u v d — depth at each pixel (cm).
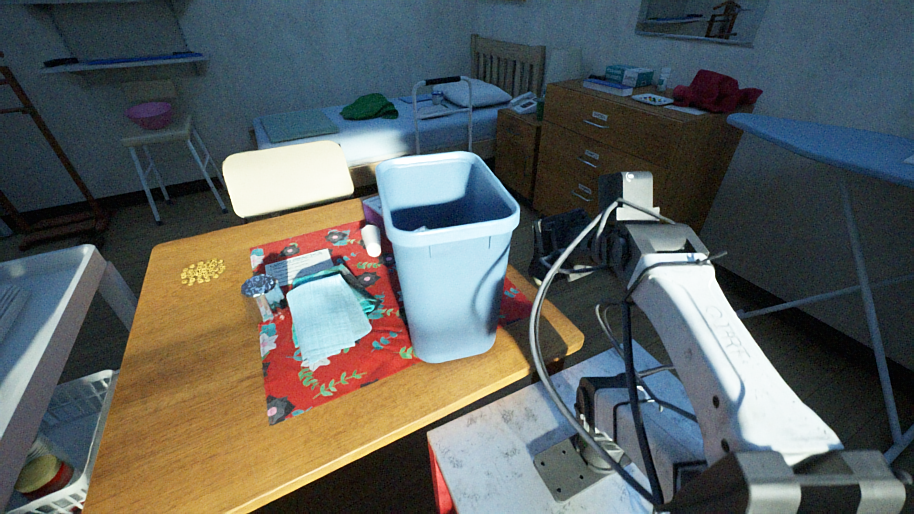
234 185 128.5
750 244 175.9
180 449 55.4
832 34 132.2
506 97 283.2
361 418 58.9
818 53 136.8
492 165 327.6
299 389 63.2
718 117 149.9
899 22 118.2
